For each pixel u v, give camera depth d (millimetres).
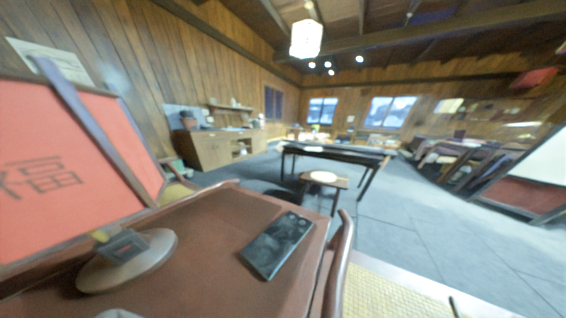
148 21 1328
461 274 756
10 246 91
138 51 1335
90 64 1135
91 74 1155
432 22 1840
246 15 2020
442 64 3085
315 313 304
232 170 2091
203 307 166
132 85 1372
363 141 4234
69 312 156
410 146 3848
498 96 2953
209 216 317
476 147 1604
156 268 204
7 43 864
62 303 163
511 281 733
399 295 343
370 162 1180
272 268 206
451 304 331
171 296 174
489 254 885
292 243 250
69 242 110
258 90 2938
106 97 132
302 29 1675
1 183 82
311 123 5126
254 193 425
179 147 1938
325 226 304
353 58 3197
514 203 1227
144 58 1383
